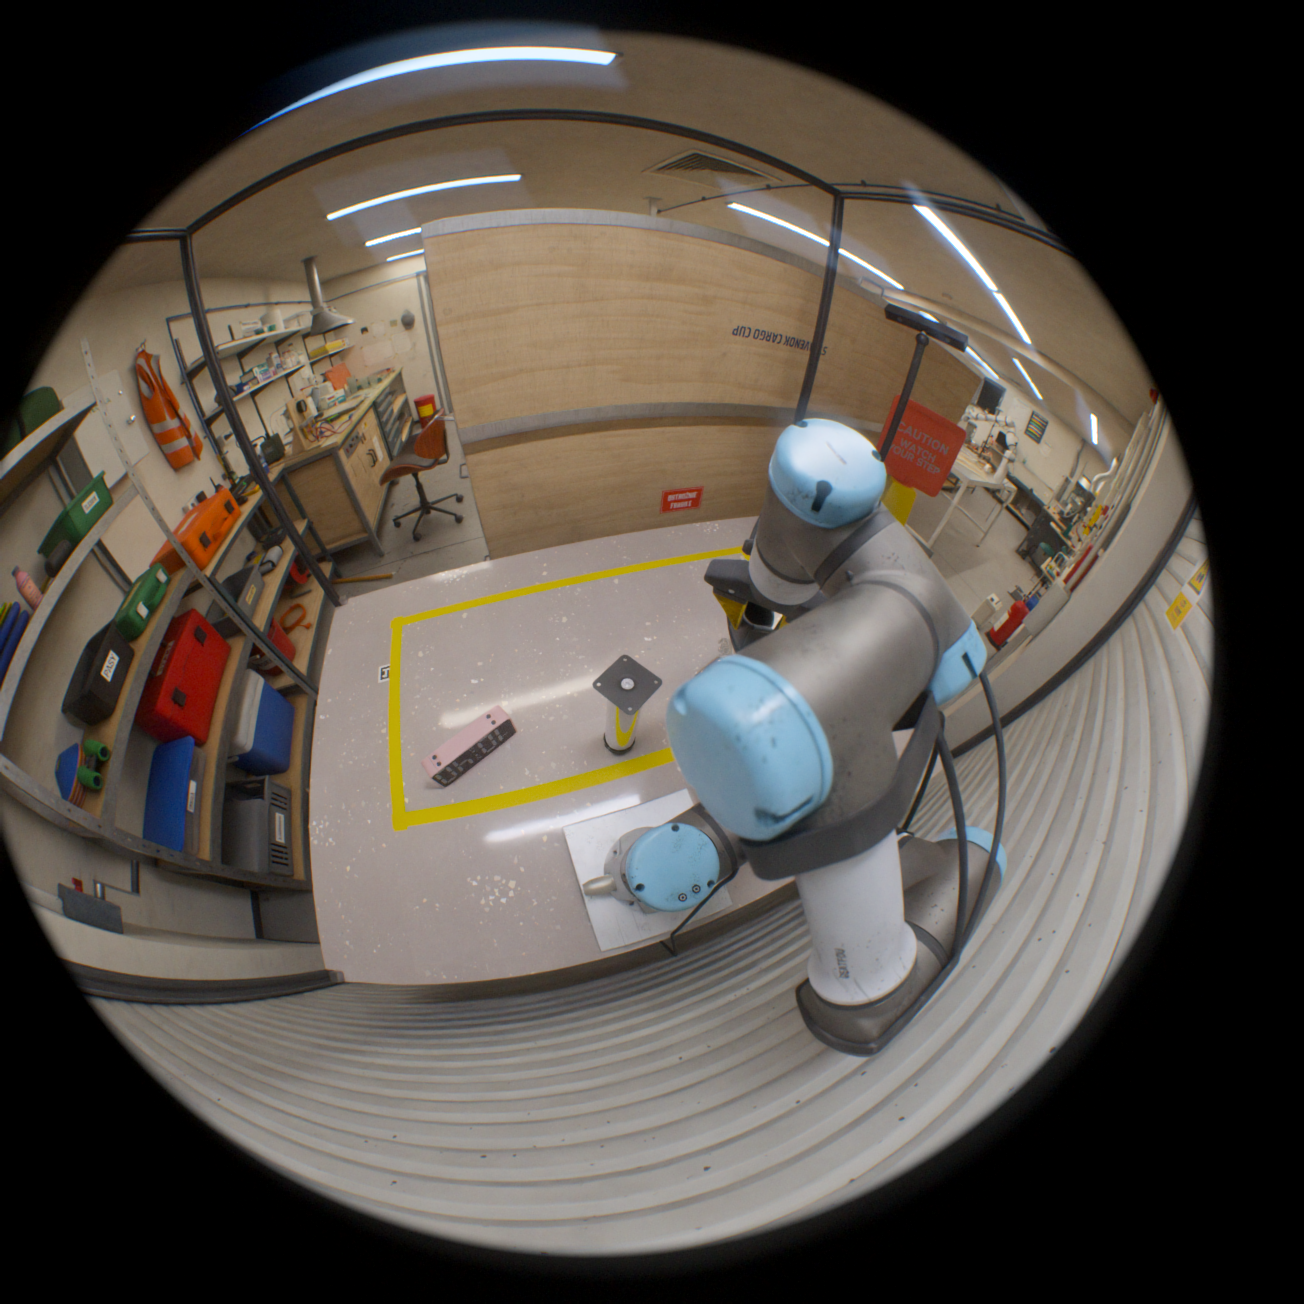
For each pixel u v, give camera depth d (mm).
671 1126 93
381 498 2284
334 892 408
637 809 509
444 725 607
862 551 141
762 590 261
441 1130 89
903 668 99
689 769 124
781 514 171
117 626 449
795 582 220
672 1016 309
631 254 425
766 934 487
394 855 462
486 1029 371
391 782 537
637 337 604
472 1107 137
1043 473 2587
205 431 967
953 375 718
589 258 422
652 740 590
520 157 607
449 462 3035
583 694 645
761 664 101
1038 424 2232
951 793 109
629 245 406
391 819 498
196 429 907
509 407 683
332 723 600
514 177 820
